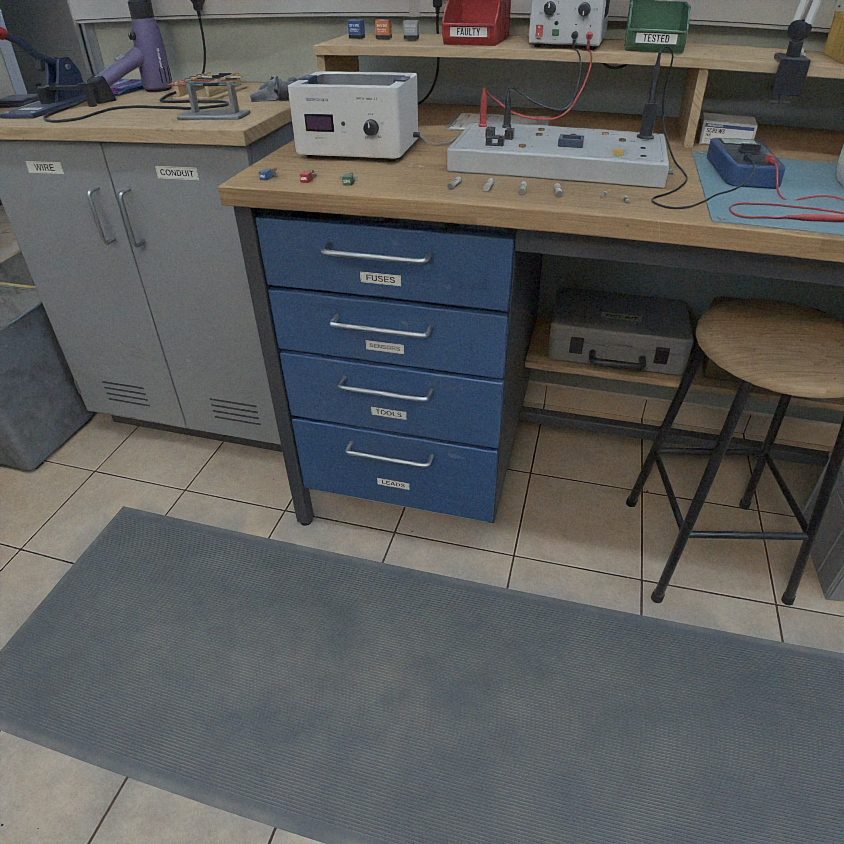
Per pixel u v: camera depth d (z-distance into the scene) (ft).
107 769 3.646
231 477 5.668
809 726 3.766
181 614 4.508
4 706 3.944
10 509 5.373
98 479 5.667
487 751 3.723
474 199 3.114
